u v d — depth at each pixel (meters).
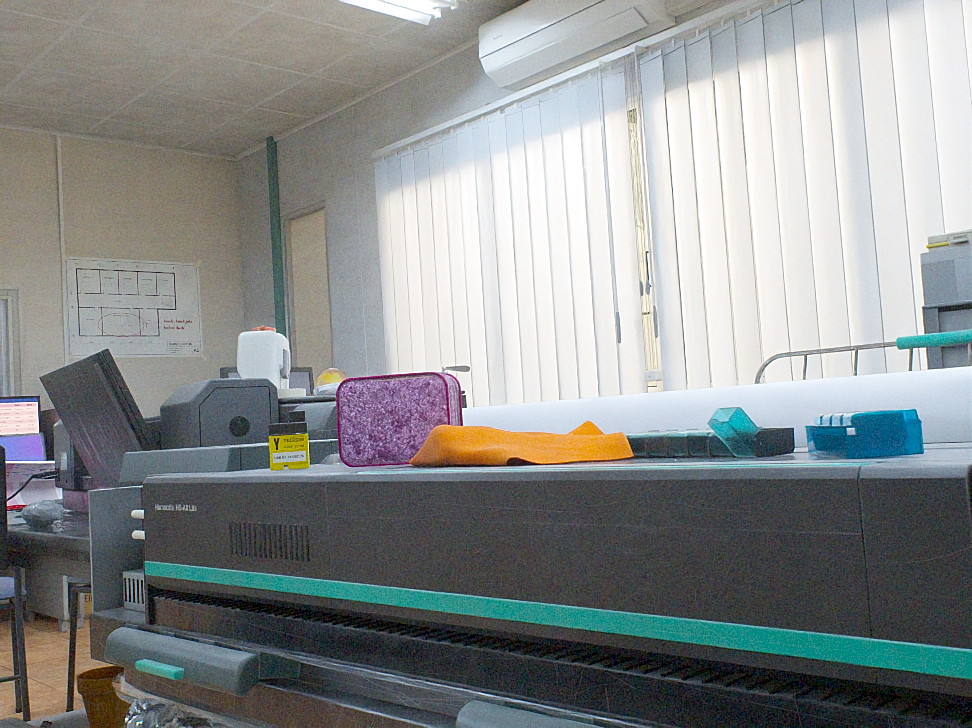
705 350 3.787
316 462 1.129
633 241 4.072
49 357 5.743
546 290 4.421
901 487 0.497
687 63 3.872
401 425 0.945
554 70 4.423
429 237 5.034
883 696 0.568
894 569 0.499
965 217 3.093
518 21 4.352
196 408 1.496
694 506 0.580
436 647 0.785
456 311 4.865
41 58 4.795
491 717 0.593
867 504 0.509
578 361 4.273
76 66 4.924
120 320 6.030
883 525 0.503
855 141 3.355
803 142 3.511
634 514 0.610
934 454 0.588
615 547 0.620
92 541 1.219
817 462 0.570
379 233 5.329
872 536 0.507
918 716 0.529
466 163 4.813
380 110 5.462
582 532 0.638
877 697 0.567
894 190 3.254
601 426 1.110
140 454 1.191
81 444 1.893
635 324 4.058
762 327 3.631
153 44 4.711
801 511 0.534
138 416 1.533
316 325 6.020
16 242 5.683
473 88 4.894
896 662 0.497
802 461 0.586
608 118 4.151
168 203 6.309
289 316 6.182
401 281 5.199
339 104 5.716
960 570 0.477
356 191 5.629
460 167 4.837
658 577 0.597
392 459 0.948
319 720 0.788
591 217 4.216
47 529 1.891
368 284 5.547
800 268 3.507
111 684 2.427
